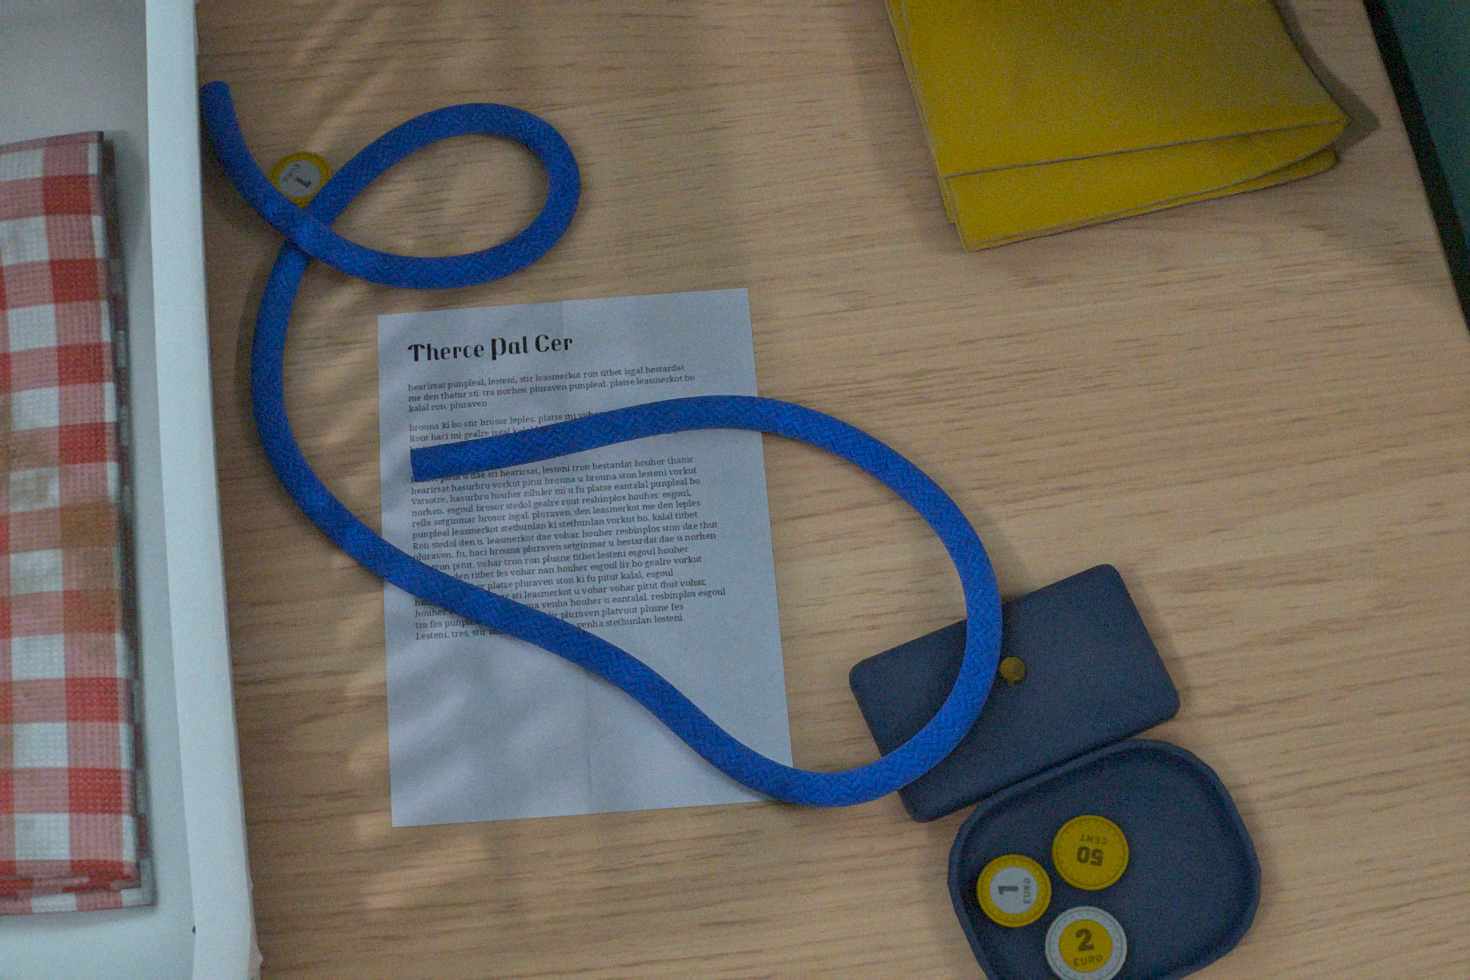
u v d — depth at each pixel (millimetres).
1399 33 836
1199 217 777
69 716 688
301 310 761
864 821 696
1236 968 678
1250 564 728
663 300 763
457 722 706
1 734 684
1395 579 727
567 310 761
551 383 751
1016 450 743
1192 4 787
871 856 691
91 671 695
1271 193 781
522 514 733
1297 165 774
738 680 712
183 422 505
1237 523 734
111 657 697
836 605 722
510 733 705
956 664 700
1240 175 761
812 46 802
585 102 792
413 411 747
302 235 748
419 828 694
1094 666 700
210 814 471
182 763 475
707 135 787
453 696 710
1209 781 690
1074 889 686
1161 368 755
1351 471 741
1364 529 733
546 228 761
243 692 710
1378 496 738
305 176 778
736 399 737
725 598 723
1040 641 703
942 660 701
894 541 731
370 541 717
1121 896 685
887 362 755
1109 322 761
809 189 780
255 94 794
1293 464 742
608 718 707
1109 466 741
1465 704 710
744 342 757
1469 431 747
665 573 726
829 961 679
